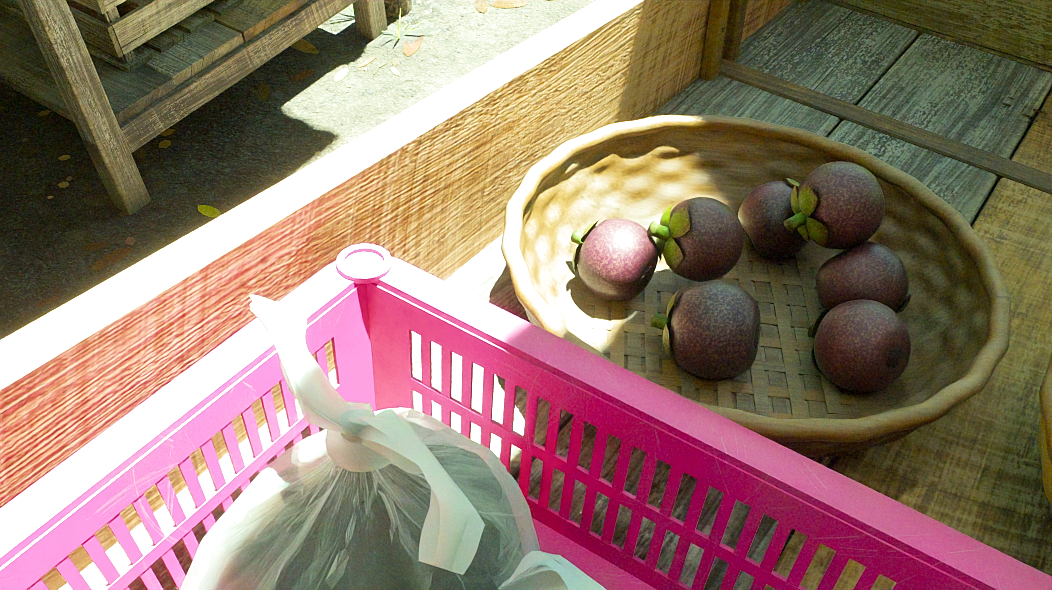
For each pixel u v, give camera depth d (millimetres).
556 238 654
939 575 387
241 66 1963
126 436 405
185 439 420
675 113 840
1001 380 612
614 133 679
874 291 594
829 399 580
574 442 466
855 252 605
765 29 981
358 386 518
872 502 405
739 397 577
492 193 654
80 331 406
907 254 655
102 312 416
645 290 646
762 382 587
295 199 491
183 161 1987
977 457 562
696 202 606
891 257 602
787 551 504
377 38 2269
